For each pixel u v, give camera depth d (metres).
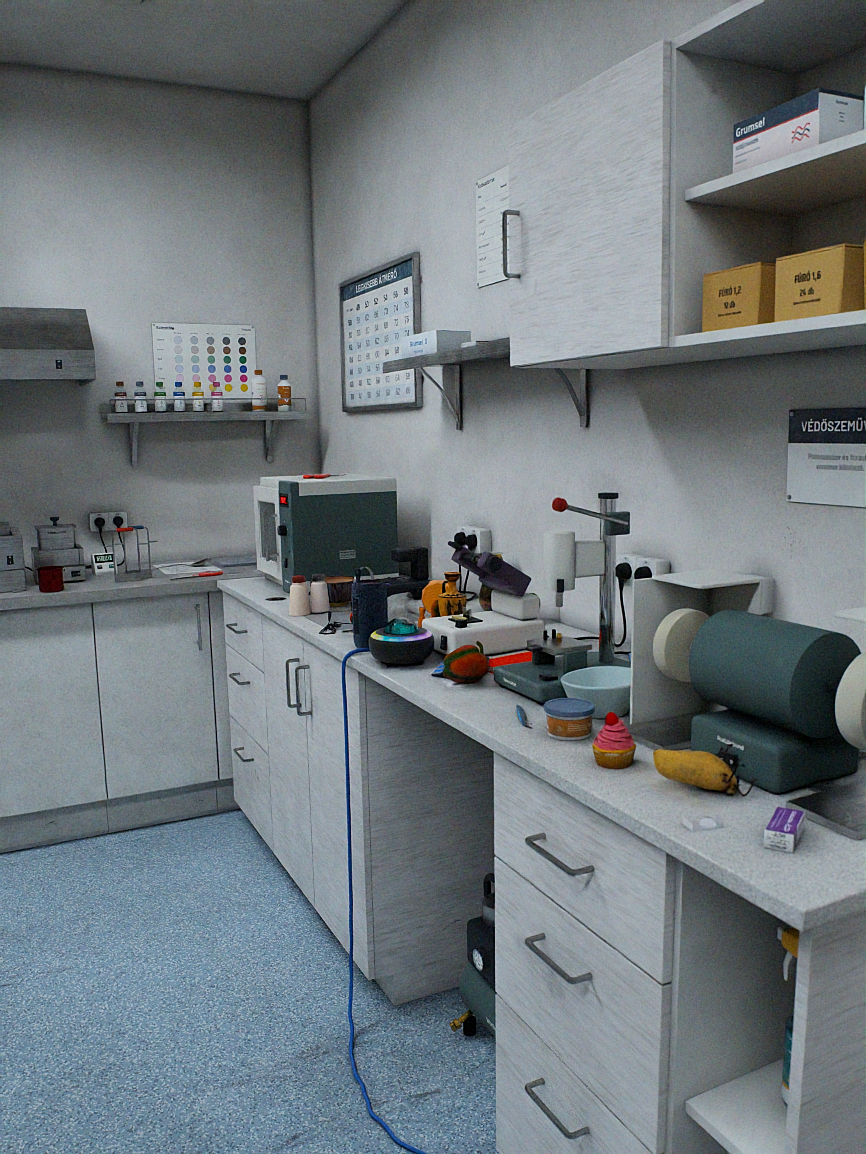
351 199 3.516
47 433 3.575
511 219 1.954
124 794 3.302
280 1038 2.188
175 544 3.849
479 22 2.579
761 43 1.474
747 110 1.574
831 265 1.303
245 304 3.845
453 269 2.841
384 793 2.212
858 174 1.378
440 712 1.728
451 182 2.805
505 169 2.519
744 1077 1.295
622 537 2.208
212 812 3.521
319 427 4.050
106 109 3.512
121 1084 2.030
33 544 3.606
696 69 1.517
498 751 1.540
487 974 2.067
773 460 1.767
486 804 2.345
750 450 1.818
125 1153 1.827
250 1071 2.072
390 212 3.213
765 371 1.765
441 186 2.864
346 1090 2.006
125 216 3.595
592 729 1.582
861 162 1.314
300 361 3.980
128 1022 2.253
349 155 3.497
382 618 2.190
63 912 2.790
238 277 3.818
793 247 1.657
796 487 1.717
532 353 1.927
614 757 1.387
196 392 3.660
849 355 1.591
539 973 1.509
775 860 1.086
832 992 1.033
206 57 3.361
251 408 3.901
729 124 1.561
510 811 1.551
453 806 2.302
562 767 1.407
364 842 2.208
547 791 1.440
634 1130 1.302
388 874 2.246
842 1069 1.062
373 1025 2.232
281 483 2.955
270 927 2.694
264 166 3.804
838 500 1.634
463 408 2.861
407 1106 1.954
